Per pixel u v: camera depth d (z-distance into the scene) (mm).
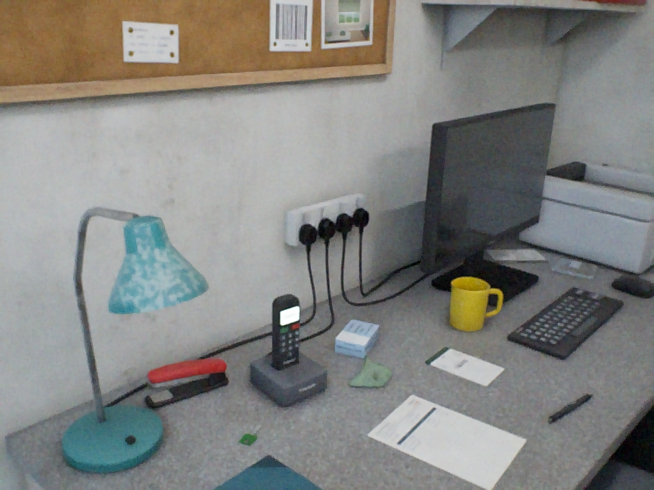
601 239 1765
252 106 1218
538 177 1719
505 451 1015
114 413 1043
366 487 930
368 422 1077
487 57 1788
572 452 1019
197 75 1087
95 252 1054
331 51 1315
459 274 1666
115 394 1133
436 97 1656
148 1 995
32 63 893
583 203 1778
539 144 1671
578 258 1839
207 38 1090
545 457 1005
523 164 1629
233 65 1144
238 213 1261
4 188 922
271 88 1241
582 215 1787
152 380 1085
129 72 1002
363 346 1265
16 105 905
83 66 946
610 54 2035
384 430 1057
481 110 1837
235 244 1276
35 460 964
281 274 1396
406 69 1535
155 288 773
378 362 1262
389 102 1519
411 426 1069
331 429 1057
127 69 998
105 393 1139
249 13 1141
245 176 1249
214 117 1160
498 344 1346
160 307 768
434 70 1619
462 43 1680
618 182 1998
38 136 938
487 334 1386
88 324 972
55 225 992
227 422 1066
